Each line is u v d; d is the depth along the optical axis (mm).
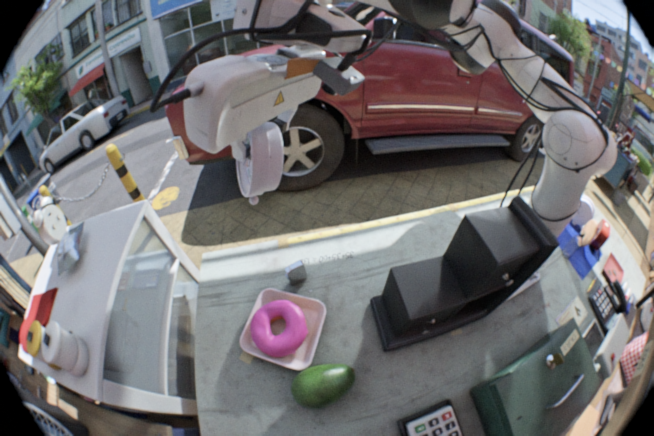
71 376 104
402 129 1647
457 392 273
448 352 329
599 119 180
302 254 497
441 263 335
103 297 205
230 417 254
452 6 115
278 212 1687
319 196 1802
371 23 1069
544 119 302
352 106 1400
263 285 443
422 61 1241
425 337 342
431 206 1693
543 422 134
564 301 344
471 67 376
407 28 2018
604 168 196
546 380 184
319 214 1660
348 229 545
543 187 315
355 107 1410
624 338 142
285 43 160
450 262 325
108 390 130
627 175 1739
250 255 496
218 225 1607
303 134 1593
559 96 225
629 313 224
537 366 207
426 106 1479
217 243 1483
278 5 118
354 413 270
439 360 321
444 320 349
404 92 1385
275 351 316
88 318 176
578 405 120
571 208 267
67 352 104
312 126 1471
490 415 202
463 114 1605
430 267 331
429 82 1353
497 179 1965
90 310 185
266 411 269
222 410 261
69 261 209
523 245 232
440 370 307
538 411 152
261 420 257
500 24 261
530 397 175
